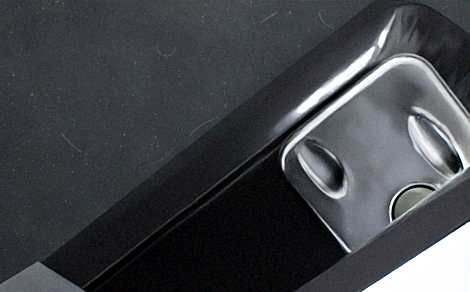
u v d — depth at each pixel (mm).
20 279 82
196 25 130
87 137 132
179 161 129
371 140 121
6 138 131
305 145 120
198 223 122
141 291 124
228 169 122
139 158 133
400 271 74
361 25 124
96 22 129
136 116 132
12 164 132
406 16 122
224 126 128
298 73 125
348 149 121
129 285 124
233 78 132
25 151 132
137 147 133
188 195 123
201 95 132
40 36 129
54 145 132
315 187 122
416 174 122
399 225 80
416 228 78
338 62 122
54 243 135
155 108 132
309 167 121
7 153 132
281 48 131
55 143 132
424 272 72
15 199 133
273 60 132
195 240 123
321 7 130
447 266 71
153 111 132
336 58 123
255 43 131
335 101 120
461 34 124
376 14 124
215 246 123
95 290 123
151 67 131
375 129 120
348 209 123
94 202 134
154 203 125
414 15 122
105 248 125
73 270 126
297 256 124
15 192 133
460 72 123
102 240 126
